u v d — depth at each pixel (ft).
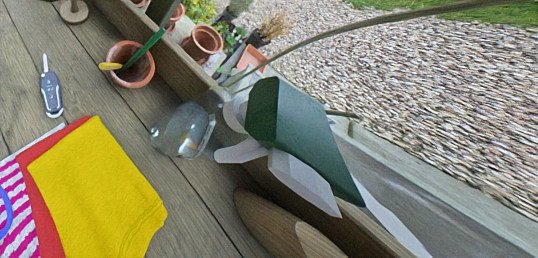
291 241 0.588
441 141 3.272
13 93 1.110
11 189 0.761
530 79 4.182
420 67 4.197
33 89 1.133
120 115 1.035
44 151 0.859
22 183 0.781
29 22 1.483
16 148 0.901
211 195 0.753
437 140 3.281
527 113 3.746
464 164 3.124
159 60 1.129
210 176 0.799
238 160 0.381
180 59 0.954
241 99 0.487
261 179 0.752
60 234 0.616
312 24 4.935
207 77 0.864
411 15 0.716
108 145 0.876
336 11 5.355
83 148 0.854
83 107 1.067
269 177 0.713
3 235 0.643
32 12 1.553
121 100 1.095
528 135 3.539
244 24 4.973
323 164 0.288
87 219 0.656
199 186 0.775
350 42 4.541
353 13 5.300
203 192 0.760
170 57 1.023
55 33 1.419
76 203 0.692
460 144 3.302
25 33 1.413
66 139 0.881
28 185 0.747
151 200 0.703
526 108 3.795
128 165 0.804
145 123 1.000
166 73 1.117
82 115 1.036
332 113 1.019
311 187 0.268
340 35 4.688
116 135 0.960
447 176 3.001
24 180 0.764
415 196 2.034
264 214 0.647
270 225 0.629
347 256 0.577
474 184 3.003
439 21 5.185
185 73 0.960
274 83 0.395
